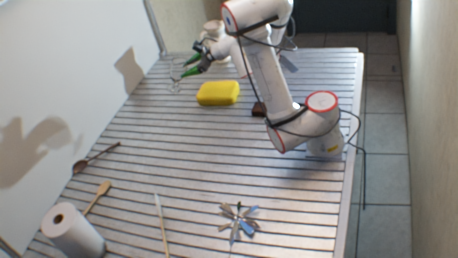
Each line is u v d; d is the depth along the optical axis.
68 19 1.418
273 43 1.396
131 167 1.469
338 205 1.215
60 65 1.392
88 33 1.553
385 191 2.134
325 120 1.276
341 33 3.628
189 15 2.645
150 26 2.056
